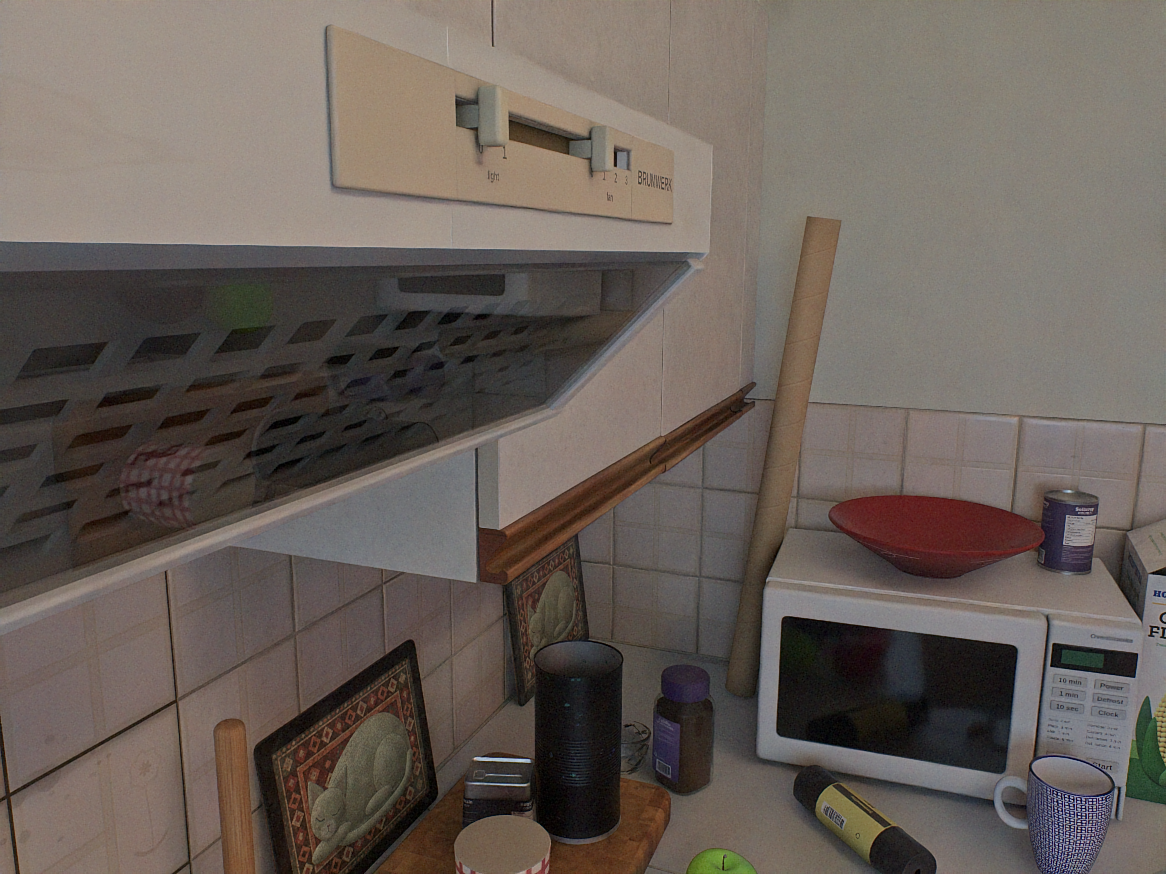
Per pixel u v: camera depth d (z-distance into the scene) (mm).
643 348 956
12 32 127
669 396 1058
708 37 1095
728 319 1302
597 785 1029
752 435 1507
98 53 140
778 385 1362
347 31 191
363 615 1061
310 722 972
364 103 198
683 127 1028
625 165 359
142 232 150
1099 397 1318
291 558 937
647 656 1606
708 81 1109
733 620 1575
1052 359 1332
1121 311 1290
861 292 1413
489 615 1363
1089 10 1242
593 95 322
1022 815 1156
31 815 683
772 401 1486
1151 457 1301
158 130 152
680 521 1580
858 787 1214
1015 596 1173
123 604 746
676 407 1089
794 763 1237
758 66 1356
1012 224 1321
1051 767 1072
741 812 1158
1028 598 1167
